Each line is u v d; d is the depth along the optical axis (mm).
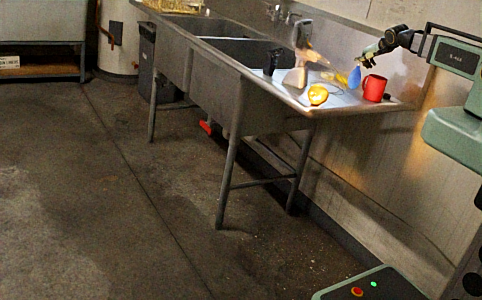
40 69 3432
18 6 3021
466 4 1500
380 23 1856
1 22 3007
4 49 3621
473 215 1561
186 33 2082
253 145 2834
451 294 1016
